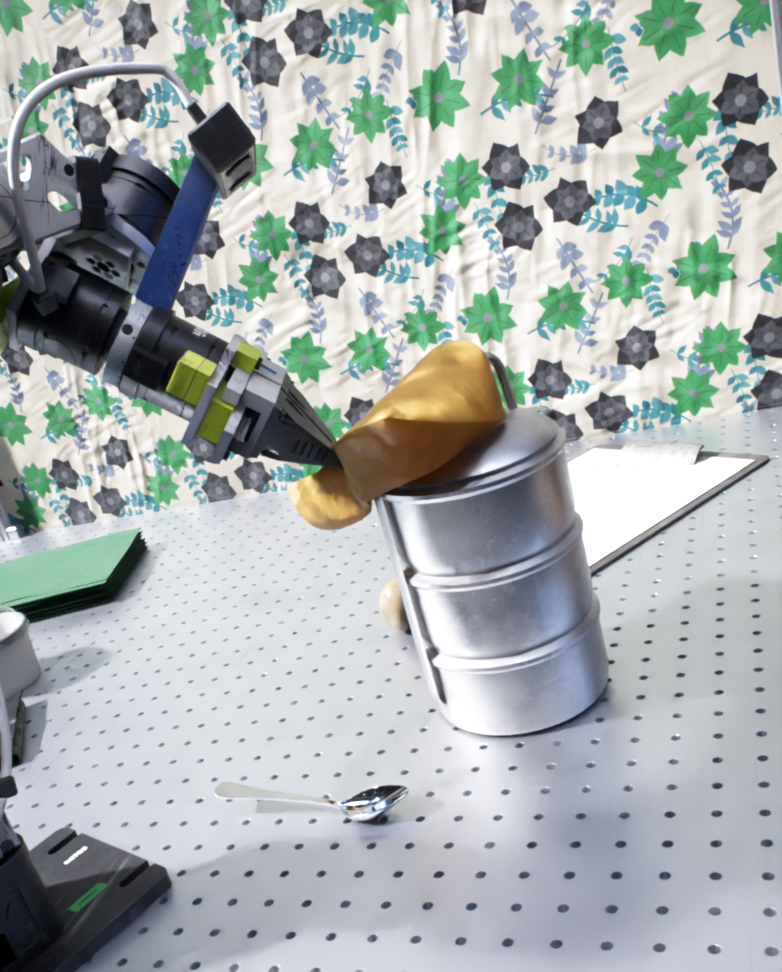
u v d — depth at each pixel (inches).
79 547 51.68
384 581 39.31
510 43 41.74
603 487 41.36
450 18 42.03
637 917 20.04
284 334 50.75
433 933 21.22
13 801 31.56
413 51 43.04
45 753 33.98
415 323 48.35
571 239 44.42
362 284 48.32
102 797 30.24
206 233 49.66
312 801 26.12
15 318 23.72
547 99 42.24
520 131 43.12
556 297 45.73
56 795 31.14
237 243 49.39
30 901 23.31
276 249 48.89
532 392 48.05
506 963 19.91
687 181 41.96
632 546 35.57
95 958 23.56
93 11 46.56
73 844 27.54
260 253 49.24
